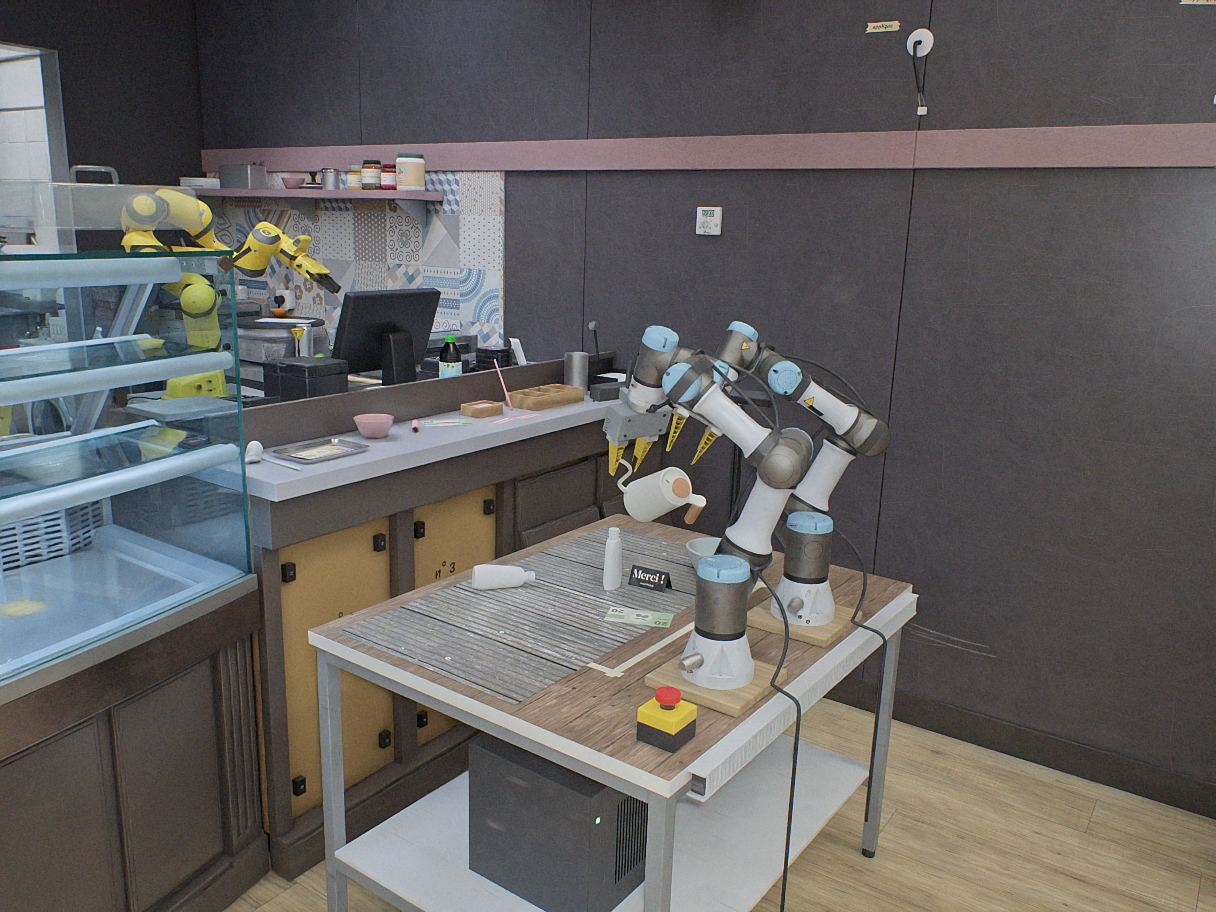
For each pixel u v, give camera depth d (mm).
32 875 1689
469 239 3686
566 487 2896
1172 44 2325
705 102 3043
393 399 2568
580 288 3444
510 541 2745
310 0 3956
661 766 1440
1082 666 2698
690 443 3298
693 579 2200
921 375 2809
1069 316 2559
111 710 1799
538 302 3563
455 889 1870
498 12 3433
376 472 2201
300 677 2231
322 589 2243
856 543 3018
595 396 1811
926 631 2939
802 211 2926
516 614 1974
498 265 3627
